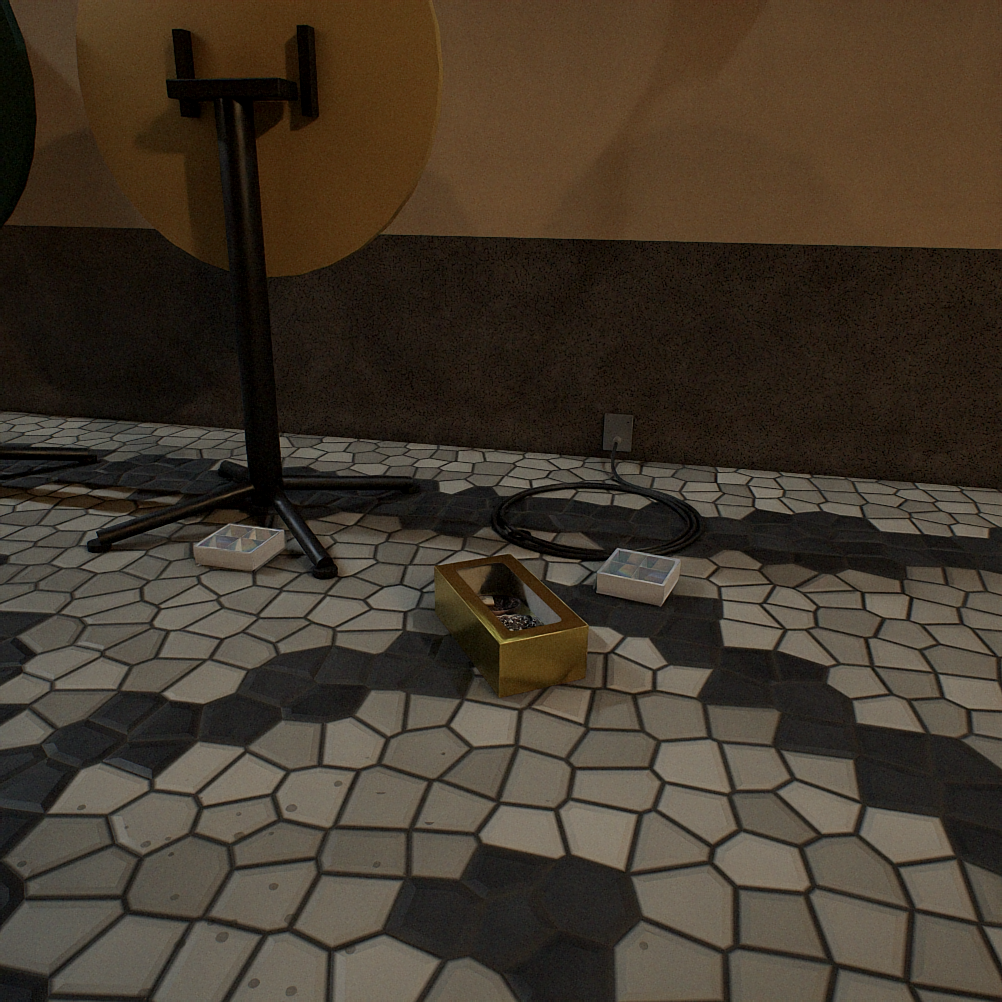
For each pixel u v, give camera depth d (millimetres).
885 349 1615
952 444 1643
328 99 1265
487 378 1815
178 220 1383
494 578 1158
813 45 1481
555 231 1683
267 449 1398
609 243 1667
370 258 1787
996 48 1423
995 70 1433
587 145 1618
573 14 1551
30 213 1935
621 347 1728
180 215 1379
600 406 1778
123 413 2053
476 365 1811
